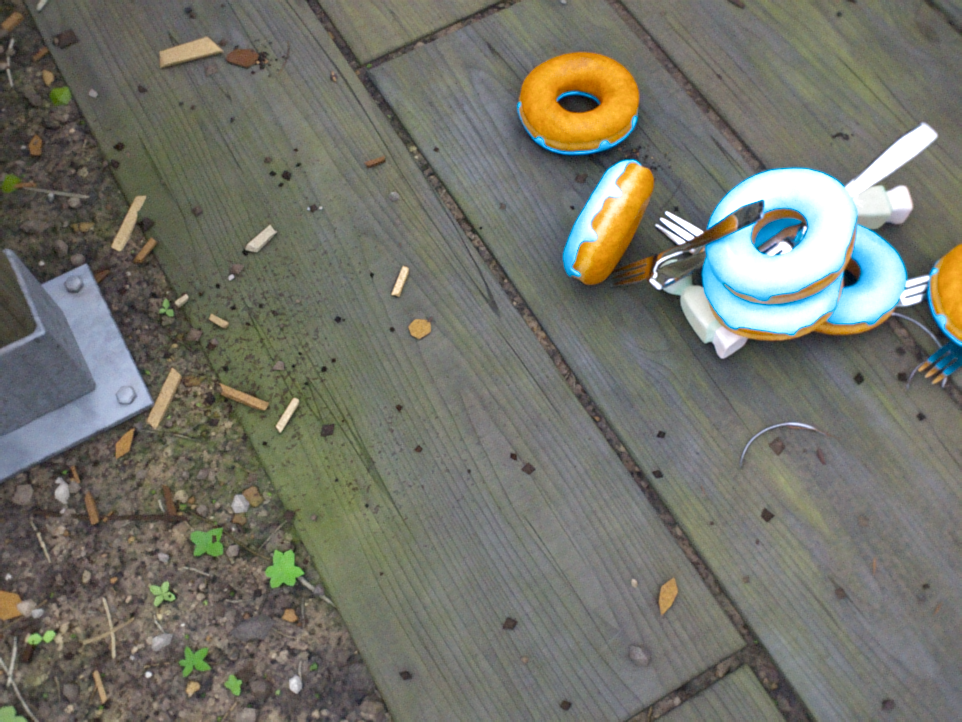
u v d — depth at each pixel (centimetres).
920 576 65.7
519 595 66.2
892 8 86.3
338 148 82.1
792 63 84.1
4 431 71.3
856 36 85.1
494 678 64.0
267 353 74.5
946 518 67.3
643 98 83.4
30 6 90.2
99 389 73.1
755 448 69.9
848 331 70.8
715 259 66.6
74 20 89.3
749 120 81.8
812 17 86.2
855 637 64.2
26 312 63.3
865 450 69.6
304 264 77.6
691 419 70.9
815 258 62.9
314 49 86.7
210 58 86.7
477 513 68.6
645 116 82.6
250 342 74.9
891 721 62.0
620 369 72.8
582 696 63.3
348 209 79.6
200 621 66.4
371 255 77.7
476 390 72.5
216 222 79.6
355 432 71.5
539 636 65.0
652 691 63.3
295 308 76.0
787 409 71.1
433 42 86.7
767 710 62.5
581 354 73.4
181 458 71.5
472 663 64.5
